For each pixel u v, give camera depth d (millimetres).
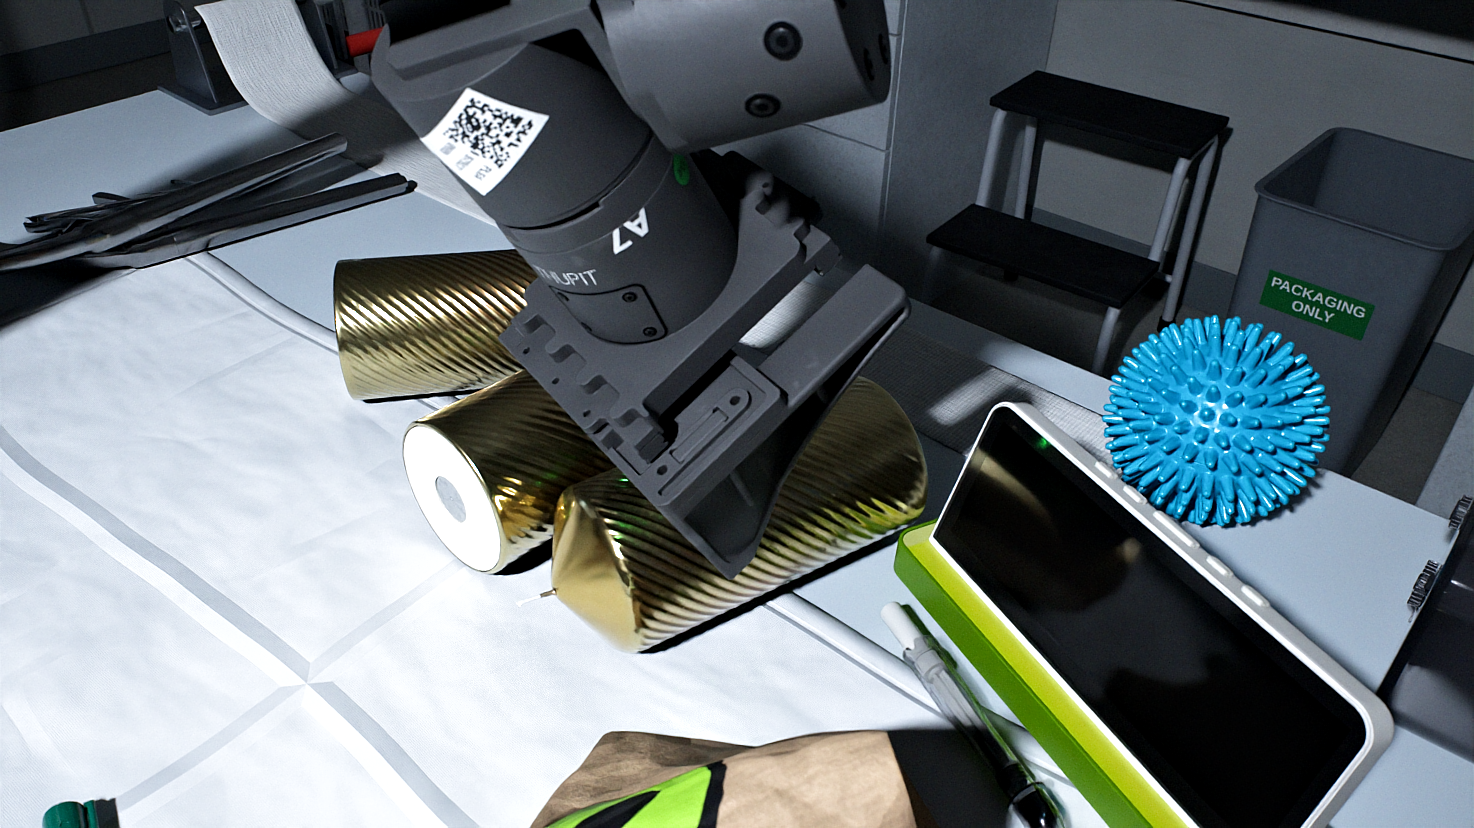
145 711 401
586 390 344
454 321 520
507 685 414
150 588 450
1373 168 1816
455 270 528
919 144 2038
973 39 2035
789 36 241
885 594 456
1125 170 2304
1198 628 351
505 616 441
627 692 412
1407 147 1770
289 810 370
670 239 314
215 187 667
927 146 2063
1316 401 449
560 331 357
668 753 377
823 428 433
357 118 848
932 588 436
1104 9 2186
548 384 355
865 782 264
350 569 461
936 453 531
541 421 440
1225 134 2139
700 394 346
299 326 610
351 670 418
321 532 478
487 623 438
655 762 371
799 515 417
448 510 451
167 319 614
